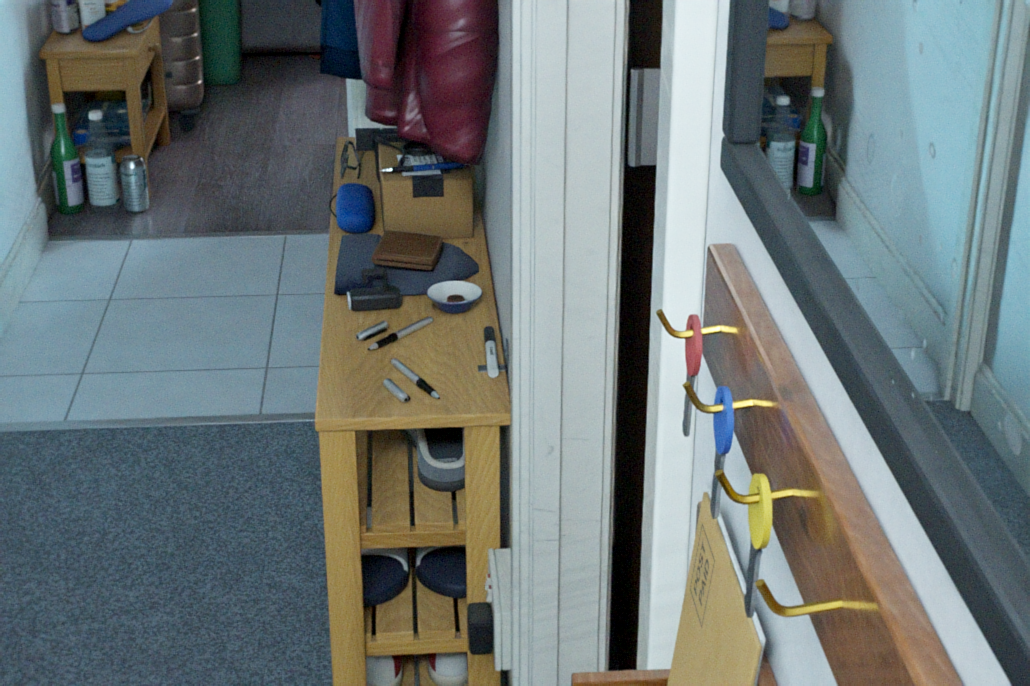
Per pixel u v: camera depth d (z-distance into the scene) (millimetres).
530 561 1862
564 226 1690
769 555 615
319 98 5434
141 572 2882
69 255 4202
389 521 2135
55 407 3445
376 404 2066
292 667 2633
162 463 3230
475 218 2653
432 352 2202
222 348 3703
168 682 2599
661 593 800
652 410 776
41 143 4448
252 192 4622
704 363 736
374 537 2135
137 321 3836
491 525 2118
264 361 3643
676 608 804
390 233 2475
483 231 2602
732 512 683
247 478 3177
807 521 505
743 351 592
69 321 3836
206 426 3369
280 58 5873
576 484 1822
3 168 3890
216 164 4838
